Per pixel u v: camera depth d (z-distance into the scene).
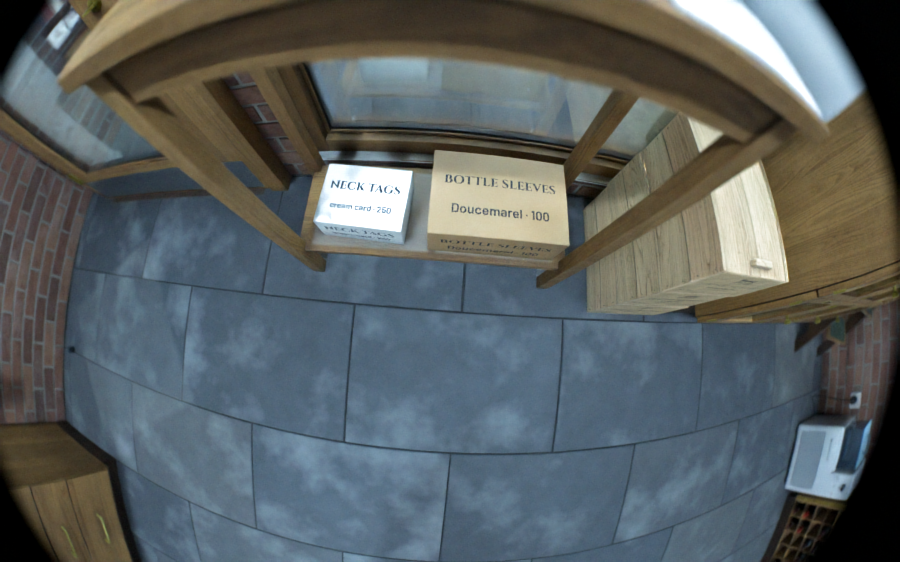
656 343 0.910
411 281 0.947
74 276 0.933
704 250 0.441
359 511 0.797
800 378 0.852
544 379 0.889
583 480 0.818
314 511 0.791
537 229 0.668
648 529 0.758
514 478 0.825
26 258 0.607
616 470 0.821
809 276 0.368
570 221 0.992
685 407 0.859
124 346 0.879
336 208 0.706
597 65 0.185
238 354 0.893
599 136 0.575
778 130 0.156
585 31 0.158
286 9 0.152
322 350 0.902
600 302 0.849
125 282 0.933
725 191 0.425
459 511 0.802
